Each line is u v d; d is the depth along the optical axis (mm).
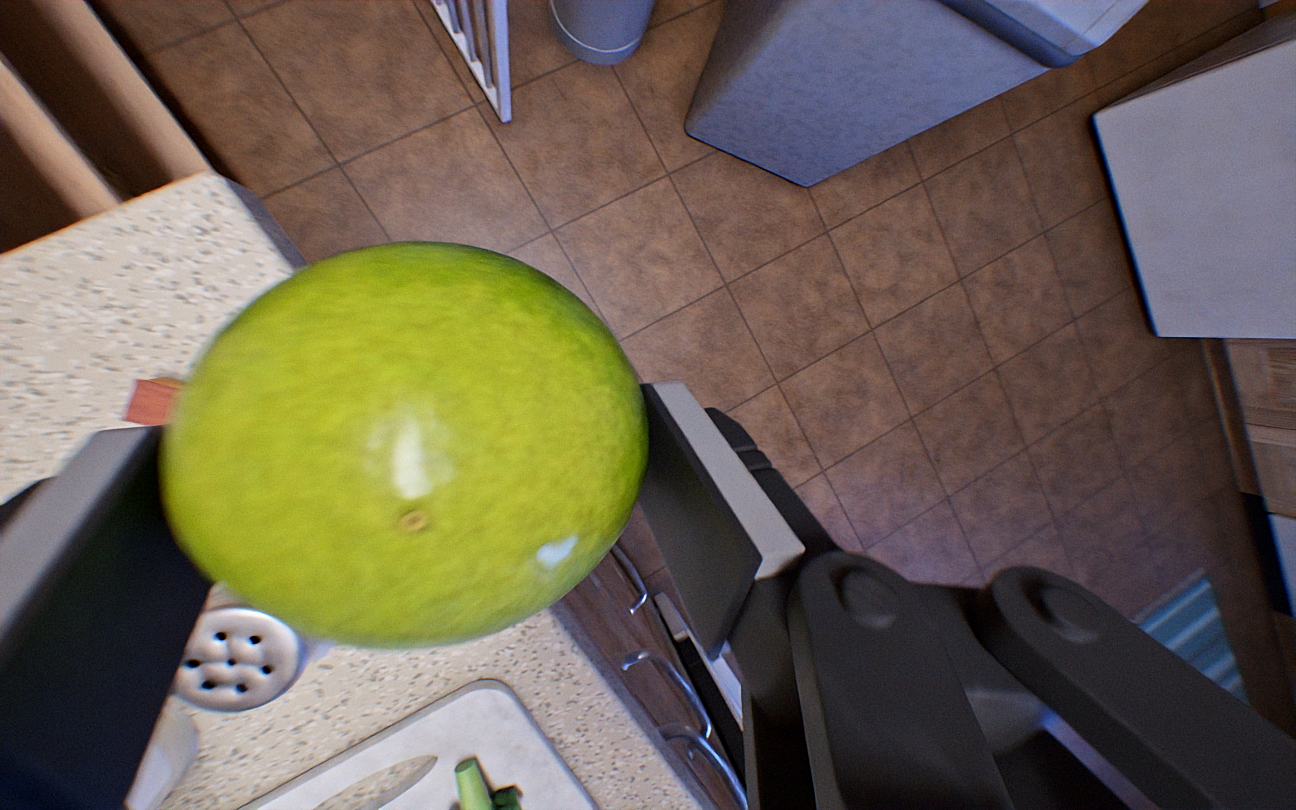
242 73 947
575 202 1118
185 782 248
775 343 1281
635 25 975
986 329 1422
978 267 1384
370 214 1031
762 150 1104
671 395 74
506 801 268
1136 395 1591
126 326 214
